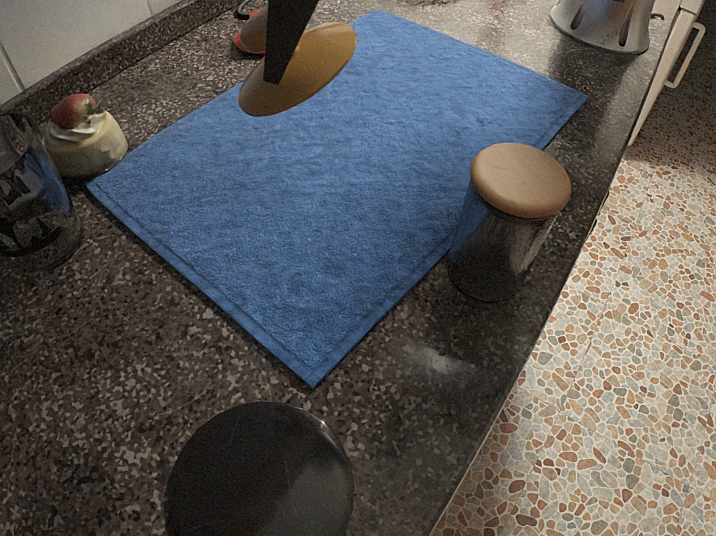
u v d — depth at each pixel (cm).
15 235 35.0
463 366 35.0
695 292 145.4
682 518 105.1
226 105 52.9
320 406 33.3
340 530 28.1
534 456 116.7
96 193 45.0
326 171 46.5
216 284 38.8
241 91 28.7
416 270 39.6
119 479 30.1
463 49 60.4
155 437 31.9
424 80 55.8
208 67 58.5
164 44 61.8
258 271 39.5
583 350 134.0
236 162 47.3
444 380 34.4
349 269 39.6
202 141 49.3
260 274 39.4
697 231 161.2
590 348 134.3
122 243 41.9
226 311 37.3
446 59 58.8
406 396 33.7
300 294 38.2
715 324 138.1
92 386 33.9
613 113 53.7
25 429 31.8
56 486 29.6
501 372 34.7
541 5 70.5
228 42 62.2
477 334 36.6
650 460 114.5
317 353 35.2
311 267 39.8
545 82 56.3
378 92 54.3
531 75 57.1
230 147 48.6
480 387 34.0
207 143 49.1
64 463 30.6
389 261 40.1
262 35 24.3
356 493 29.9
